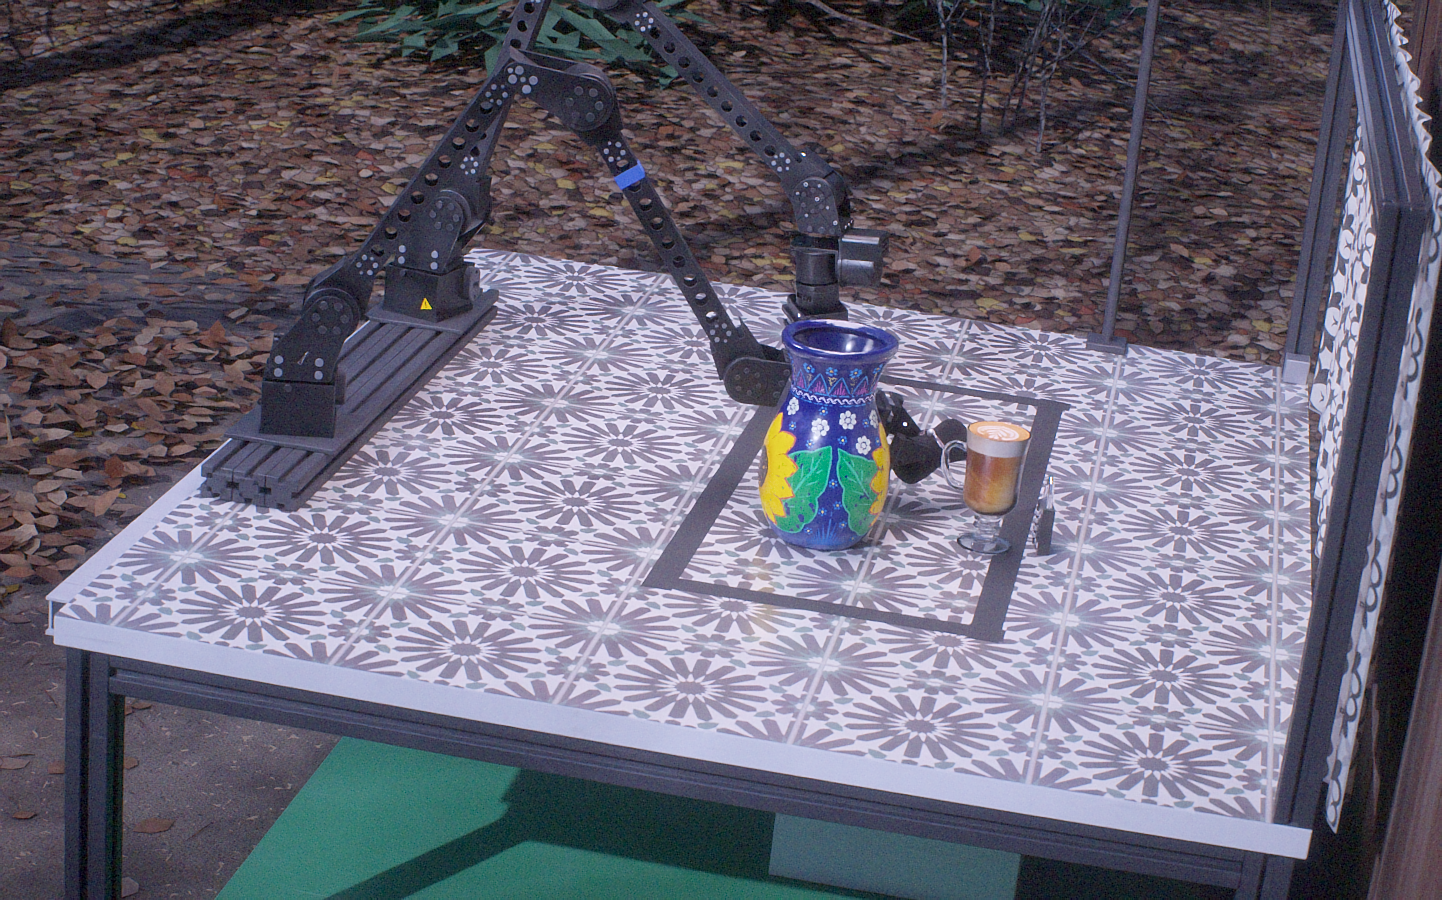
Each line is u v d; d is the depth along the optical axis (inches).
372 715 113.96
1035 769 109.76
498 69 128.32
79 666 115.46
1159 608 127.34
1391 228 99.00
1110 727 114.25
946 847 139.75
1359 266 139.71
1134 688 118.31
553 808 146.88
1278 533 138.49
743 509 134.36
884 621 122.73
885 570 128.57
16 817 159.23
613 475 137.09
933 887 140.58
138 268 301.87
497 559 125.25
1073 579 129.78
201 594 118.16
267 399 131.85
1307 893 156.25
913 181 357.62
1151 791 108.80
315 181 341.98
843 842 140.76
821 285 146.74
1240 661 122.24
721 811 148.46
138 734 171.21
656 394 149.69
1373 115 114.61
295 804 144.30
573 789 149.23
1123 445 149.28
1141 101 161.26
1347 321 141.05
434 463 136.24
